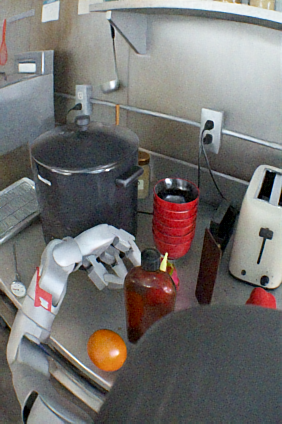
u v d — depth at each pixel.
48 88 1.052
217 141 0.861
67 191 0.553
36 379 0.223
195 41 0.843
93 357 0.394
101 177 0.566
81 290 0.595
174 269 0.589
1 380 0.882
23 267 0.616
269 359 0.060
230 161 0.904
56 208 0.576
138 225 0.838
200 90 0.886
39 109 1.033
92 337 0.418
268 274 0.598
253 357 0.062
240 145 0.871
